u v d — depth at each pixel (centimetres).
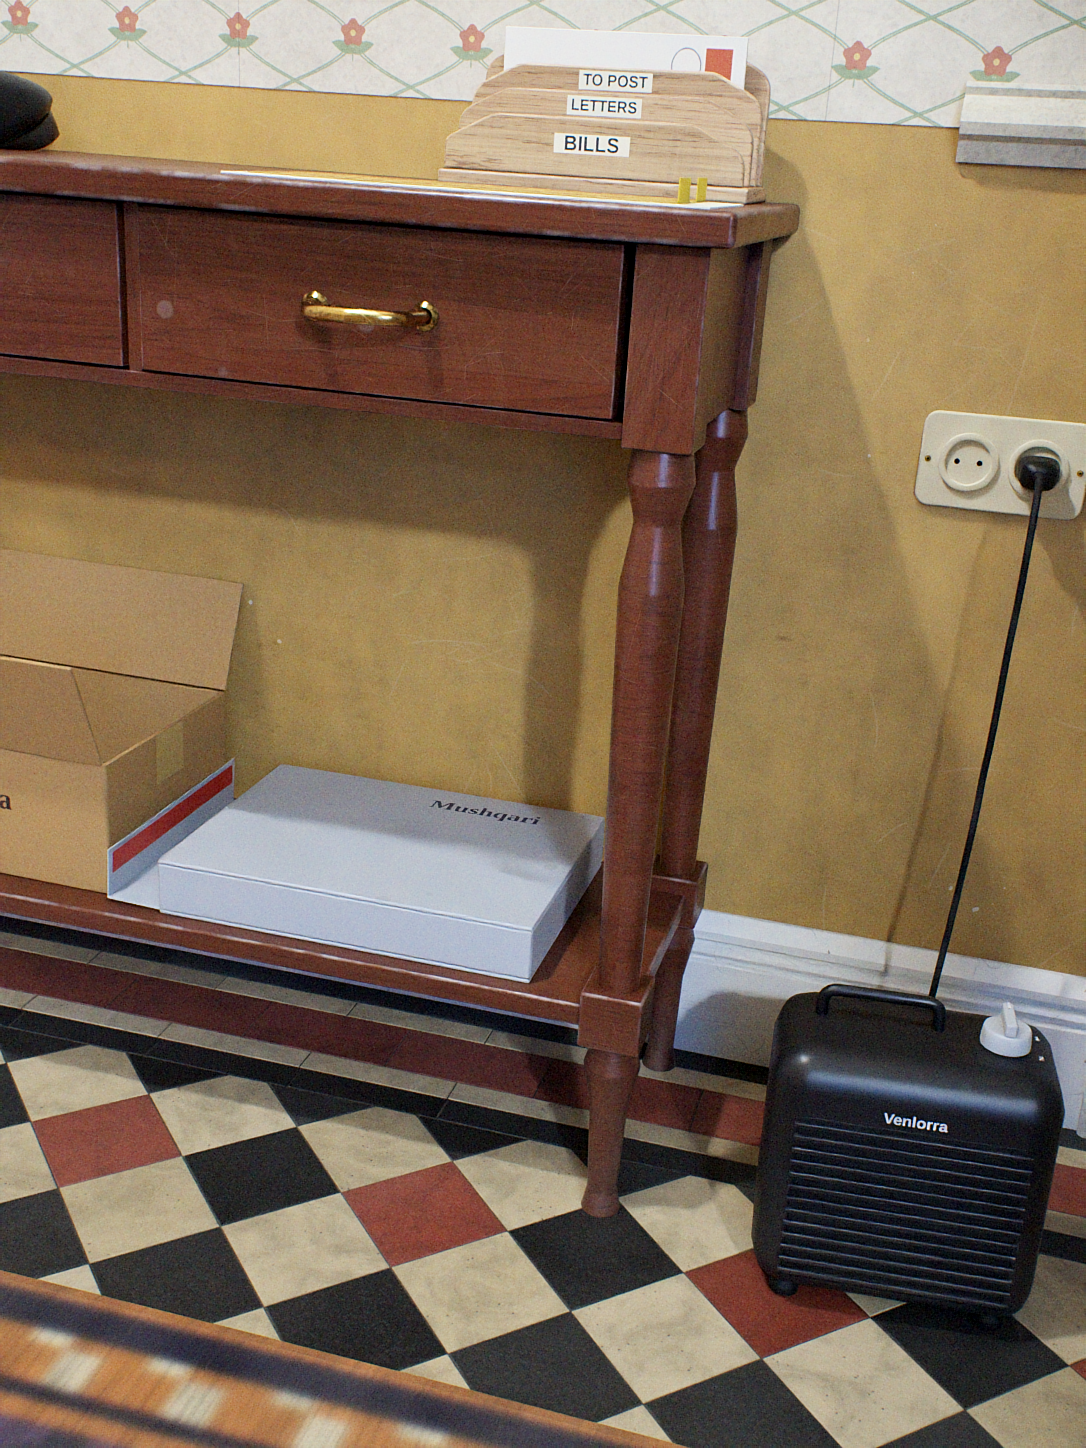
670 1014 155.1
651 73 126.6
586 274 109.6
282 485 155.4
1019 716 142.8
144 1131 142.6
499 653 154.7
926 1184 119.8
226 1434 109.8
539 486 148.3
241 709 164.6
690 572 139.4
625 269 109.6
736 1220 135.7
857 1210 121.6
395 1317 122.1
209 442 156.1
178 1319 120.2
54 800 140.5
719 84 125.5
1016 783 144.8
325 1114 146.7
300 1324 120.8
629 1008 126.7
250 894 136.0
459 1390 115.1
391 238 112.5
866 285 134.9
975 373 134.7
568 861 142.2
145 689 159.9
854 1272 123.7
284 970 171.3
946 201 131.2
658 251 107.7
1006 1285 121.8
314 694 161.7
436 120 140.4
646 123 121.4
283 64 142.4
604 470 146.1
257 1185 136.3
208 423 155.5
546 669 153.9
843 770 148.9
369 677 159.4
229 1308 122.0
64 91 148.9
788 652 146.7
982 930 150.1
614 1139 132.8
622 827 122.6
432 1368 117.4
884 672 144.9
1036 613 139.5
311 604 158.6
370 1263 127.7
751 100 125.3
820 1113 119.8
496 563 151.9
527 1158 142.1
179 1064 153.1
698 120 123.5
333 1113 146.9
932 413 136.1
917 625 142.7
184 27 143.8
